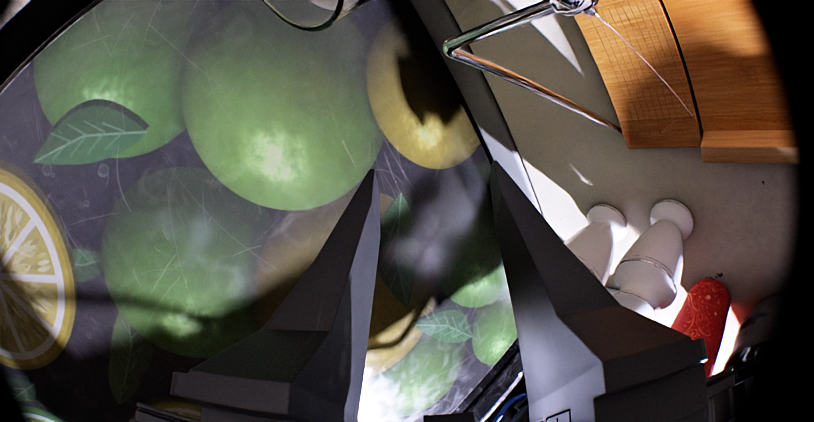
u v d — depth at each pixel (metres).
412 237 0.355
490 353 0.441
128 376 0.227
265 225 0.282
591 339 0.061
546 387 0.083
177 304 0.250
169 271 0.245
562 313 0.074
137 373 0.232
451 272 0.386
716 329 0.193
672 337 0.052
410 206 0.349
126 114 0.217
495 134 0.350
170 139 0.237
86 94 0.198
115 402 0.219
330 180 0.306
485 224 0.404
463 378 0.421
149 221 0.235
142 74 0.219
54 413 0.183
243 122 0.265
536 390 0.092
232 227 0.269
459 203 0.380
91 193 0.209
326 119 0.298
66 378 0.195
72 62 0.187
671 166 0.216
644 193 0.252
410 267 0.357
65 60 0.183
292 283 0.298
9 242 0.169
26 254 0.179
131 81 0.216
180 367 0.252
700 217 0.214
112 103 0.210
